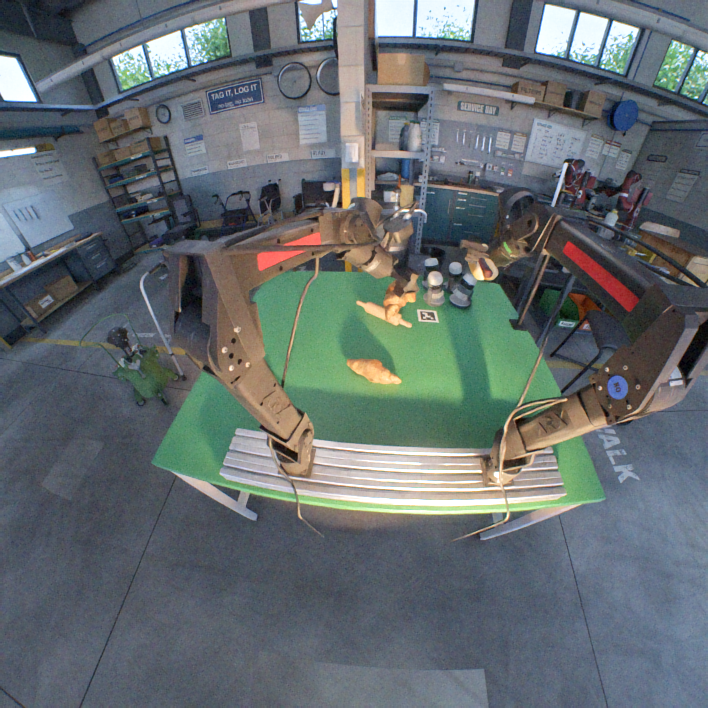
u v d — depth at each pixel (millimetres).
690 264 1226
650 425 1279
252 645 667
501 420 608
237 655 635
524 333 867
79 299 2895
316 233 290
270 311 977
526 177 3065
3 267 1919
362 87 1037
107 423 1392
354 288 1089
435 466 494
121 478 1129
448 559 919
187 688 529
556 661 563
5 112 1537
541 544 905
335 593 836
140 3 1694
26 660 460
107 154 2753
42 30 1464
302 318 937
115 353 1939
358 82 1019
